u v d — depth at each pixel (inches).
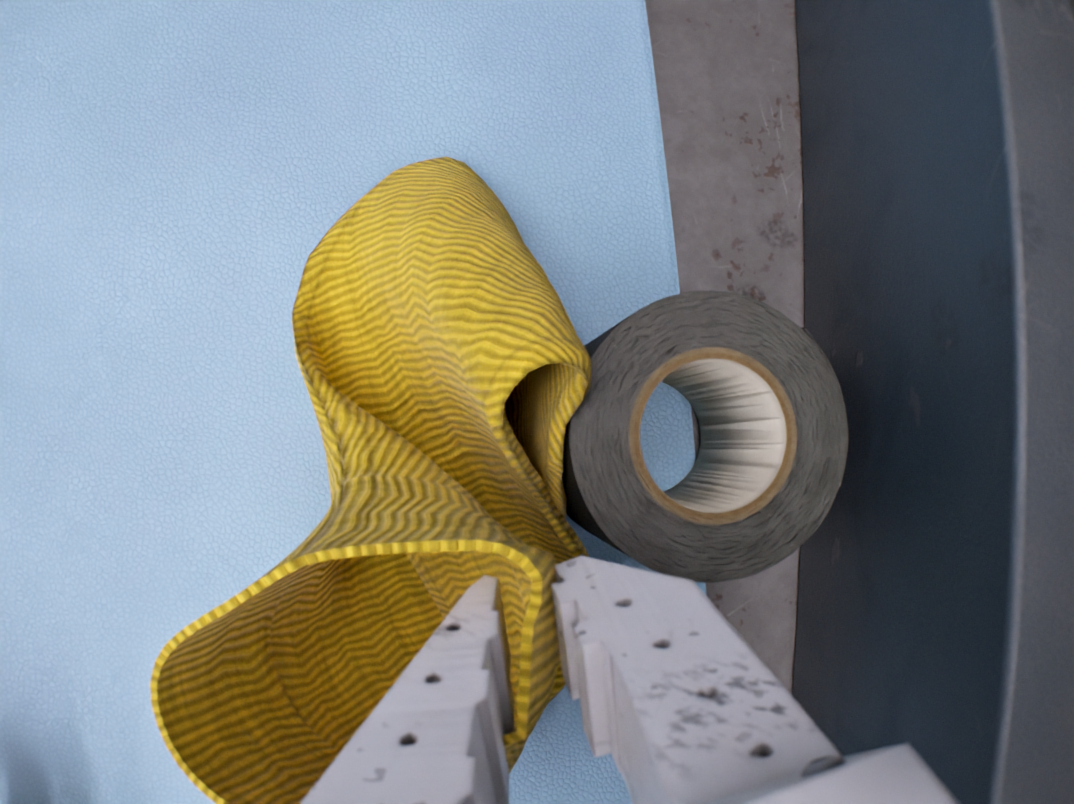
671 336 5.42
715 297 5.47
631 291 7.36
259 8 7.07
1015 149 4.61
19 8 6.80
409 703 3.37
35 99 6.80
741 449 6.31
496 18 7.33
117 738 6.66
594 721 3.79
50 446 6.71
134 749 6.68
